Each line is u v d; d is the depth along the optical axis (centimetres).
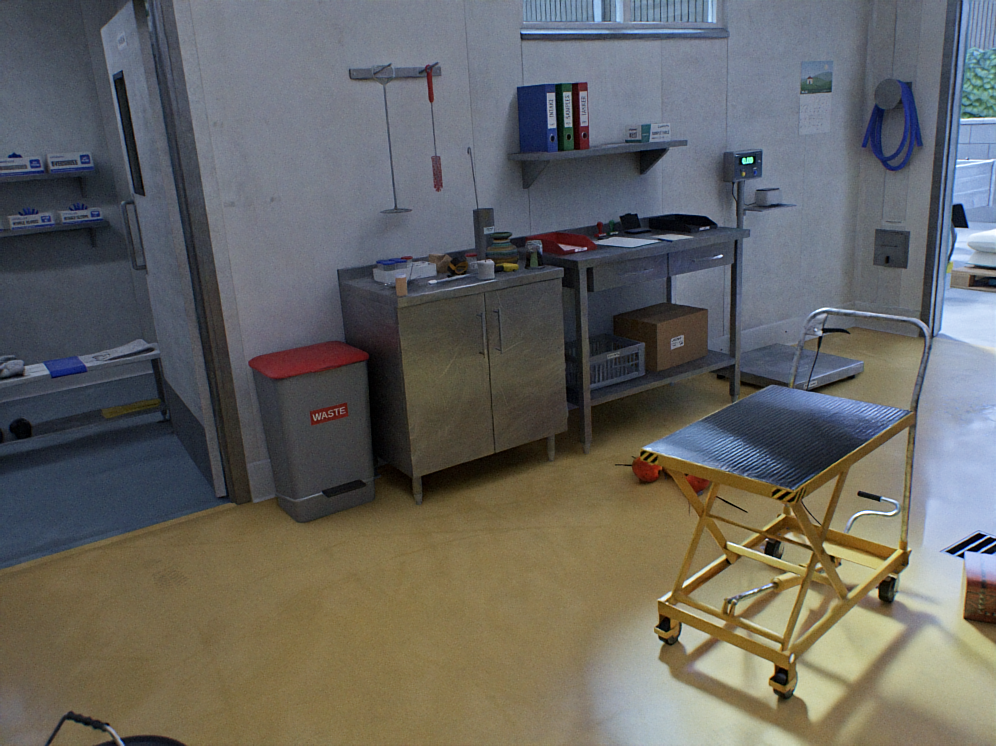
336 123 362.8
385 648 264.6
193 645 272.7
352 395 349.7
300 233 363.6
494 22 394.9
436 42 380.8
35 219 523.4
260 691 248.3
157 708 244.0
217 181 340.6
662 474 376.4
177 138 328.9
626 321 441.7
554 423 386.4
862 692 232.5
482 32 392.5
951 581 281.9
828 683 236.8
